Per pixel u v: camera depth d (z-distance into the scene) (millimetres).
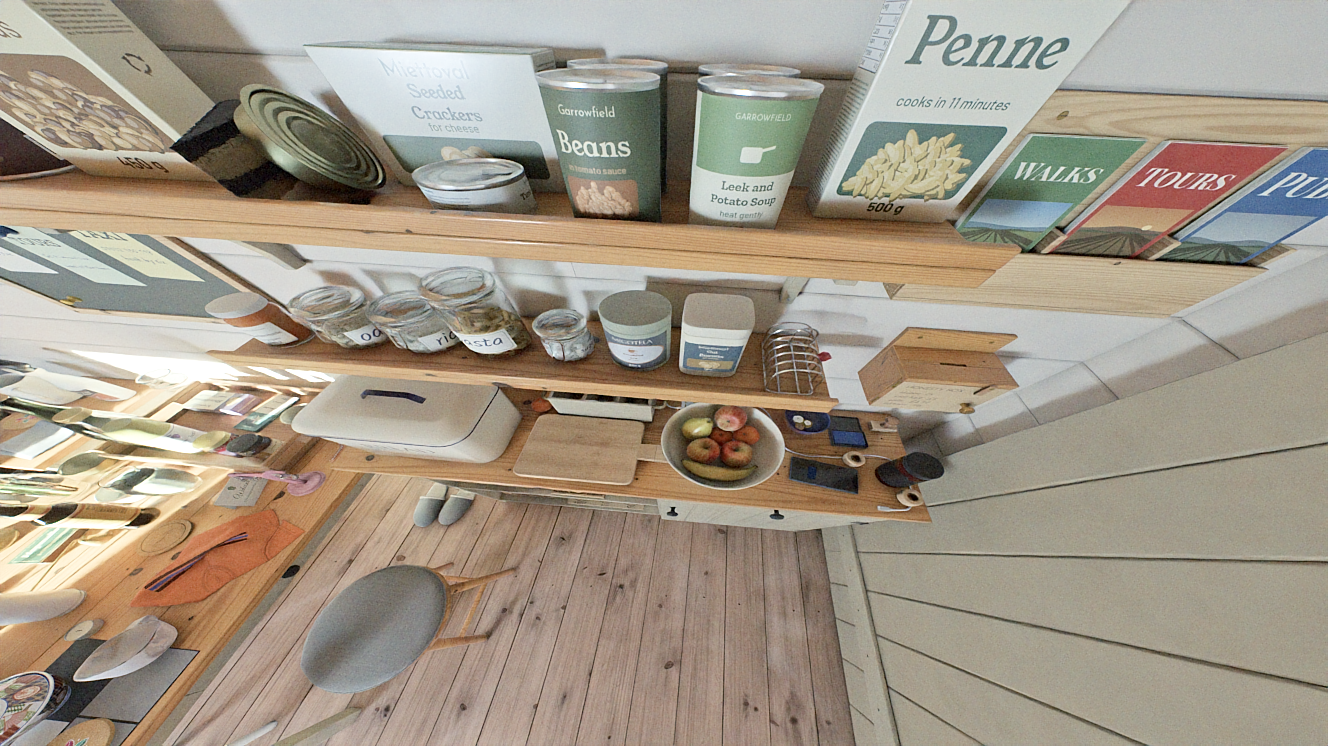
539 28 274
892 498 734
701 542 1418
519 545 1393
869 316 554
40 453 981
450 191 254
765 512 893
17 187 263
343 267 557
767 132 200
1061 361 622
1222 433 414
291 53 305
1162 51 255
